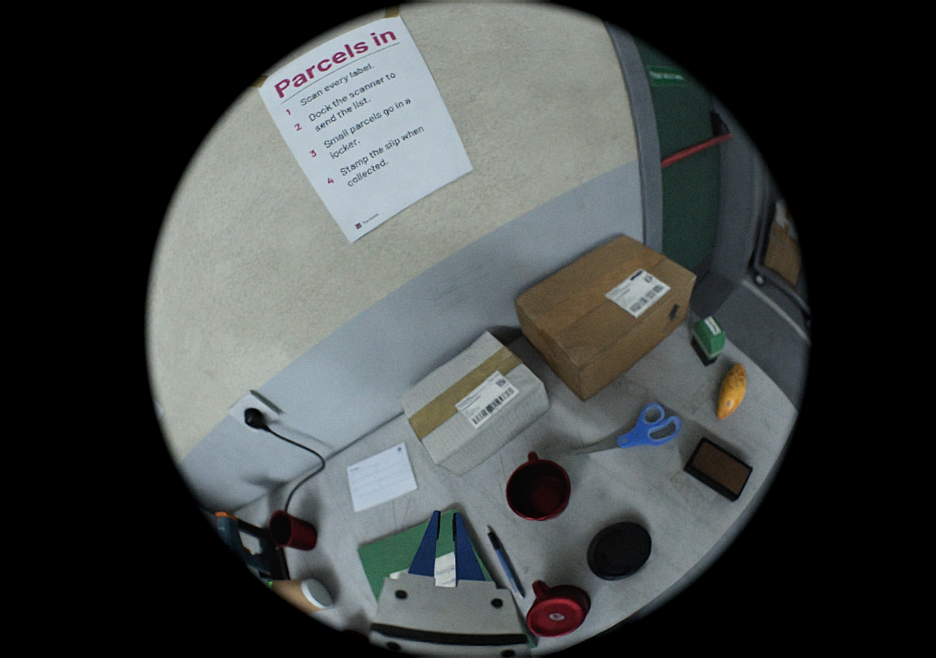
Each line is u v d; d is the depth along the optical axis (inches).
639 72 15.77
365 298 18.51
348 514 19.90
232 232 12.08
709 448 14.05
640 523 13.82
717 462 13.21
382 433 24.28
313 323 17.61
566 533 15.15
